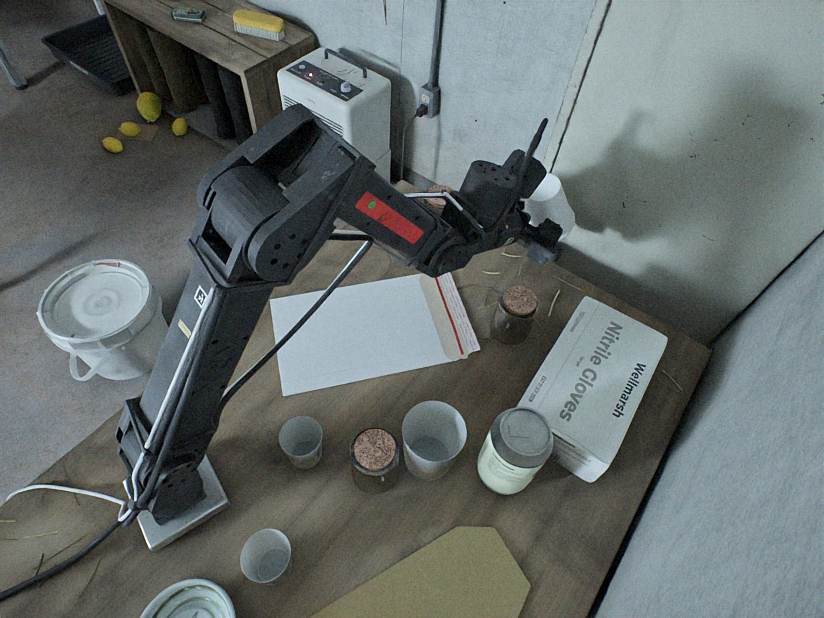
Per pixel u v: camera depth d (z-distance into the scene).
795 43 0.541
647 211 0.763
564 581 0.572
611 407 0.625
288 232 0.372
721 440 0.524
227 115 2.258
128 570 0.558
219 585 0.553
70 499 0.597
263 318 0.754
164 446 0.429
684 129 0.660
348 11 1.865
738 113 0.612
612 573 0.594
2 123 2.379
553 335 0.762
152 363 1.675
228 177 0.387
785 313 0.586
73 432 1.560
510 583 0.566
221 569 0.562
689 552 0.431
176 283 1.902
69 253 1.959
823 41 0.527
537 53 1.529
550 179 0.742
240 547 0.575
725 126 0.629
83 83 2.592
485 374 0.718
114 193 2.157
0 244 1.968
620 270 0.862
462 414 0.681
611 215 0.806
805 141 0.590
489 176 0.594
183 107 2.403
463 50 1.675
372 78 1.819
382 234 0.485
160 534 0.562
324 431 0.658
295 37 1.992
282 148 0.427
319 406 0.678
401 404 0.685
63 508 0.591
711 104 0.623
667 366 0.740
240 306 0.416
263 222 0.366
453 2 1.592
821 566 0.269
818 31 0.525
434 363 0.721
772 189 0.642
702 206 0.708
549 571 0.577
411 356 0.727
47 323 1.475
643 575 0.498
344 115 1.740
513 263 0.840
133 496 0.520
